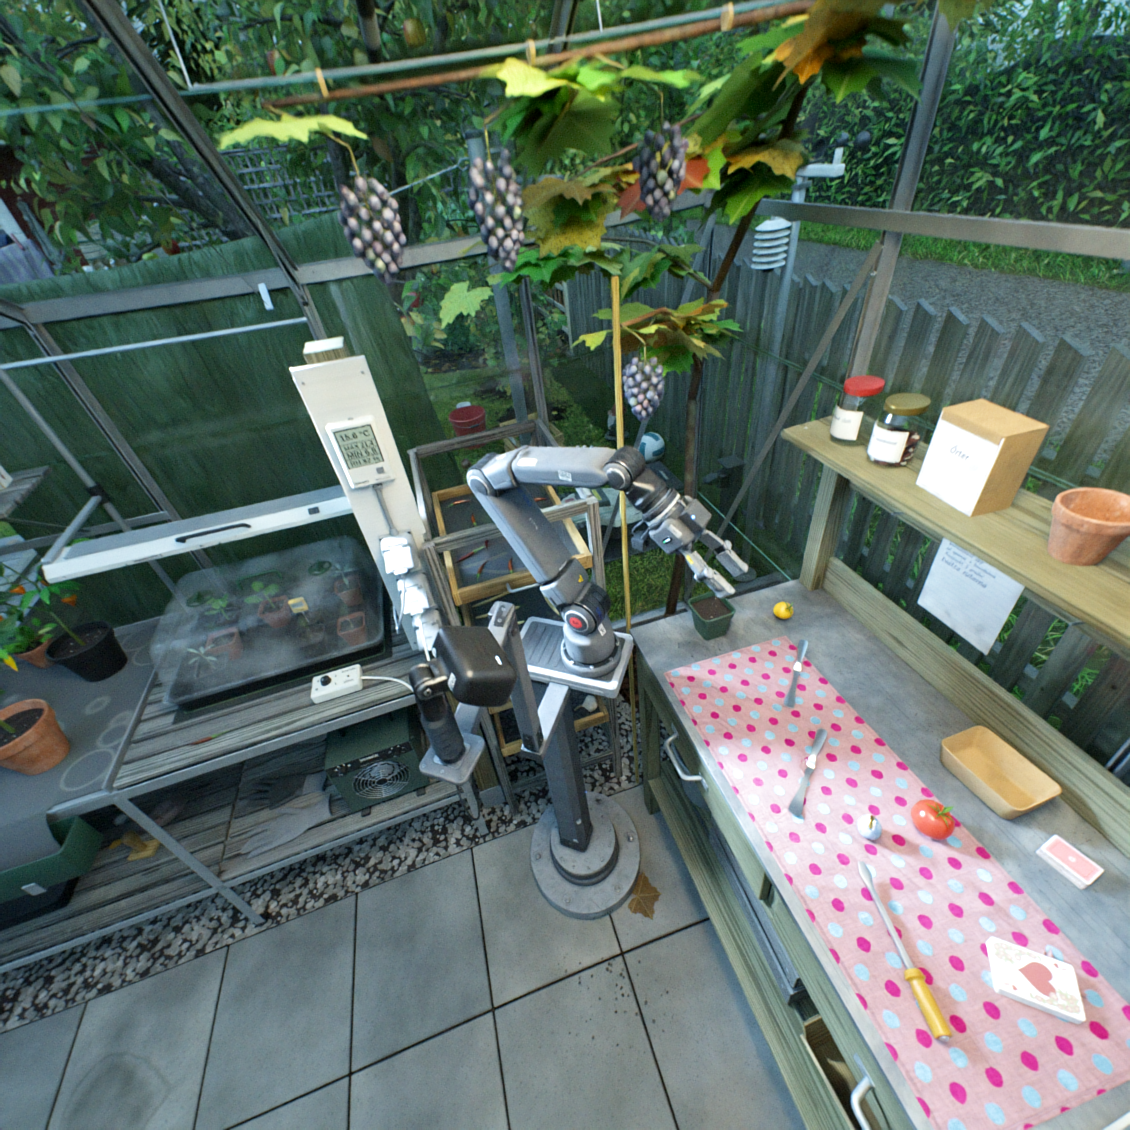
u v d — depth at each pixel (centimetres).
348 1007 160.6
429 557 122.8
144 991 171.8
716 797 110.6
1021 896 88.0
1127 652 81.9
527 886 176.9
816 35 77.3
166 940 181.7
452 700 161.4
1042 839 93.7
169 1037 162.2
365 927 175.1
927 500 91.8
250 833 170.3
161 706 149.6
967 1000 79.5
